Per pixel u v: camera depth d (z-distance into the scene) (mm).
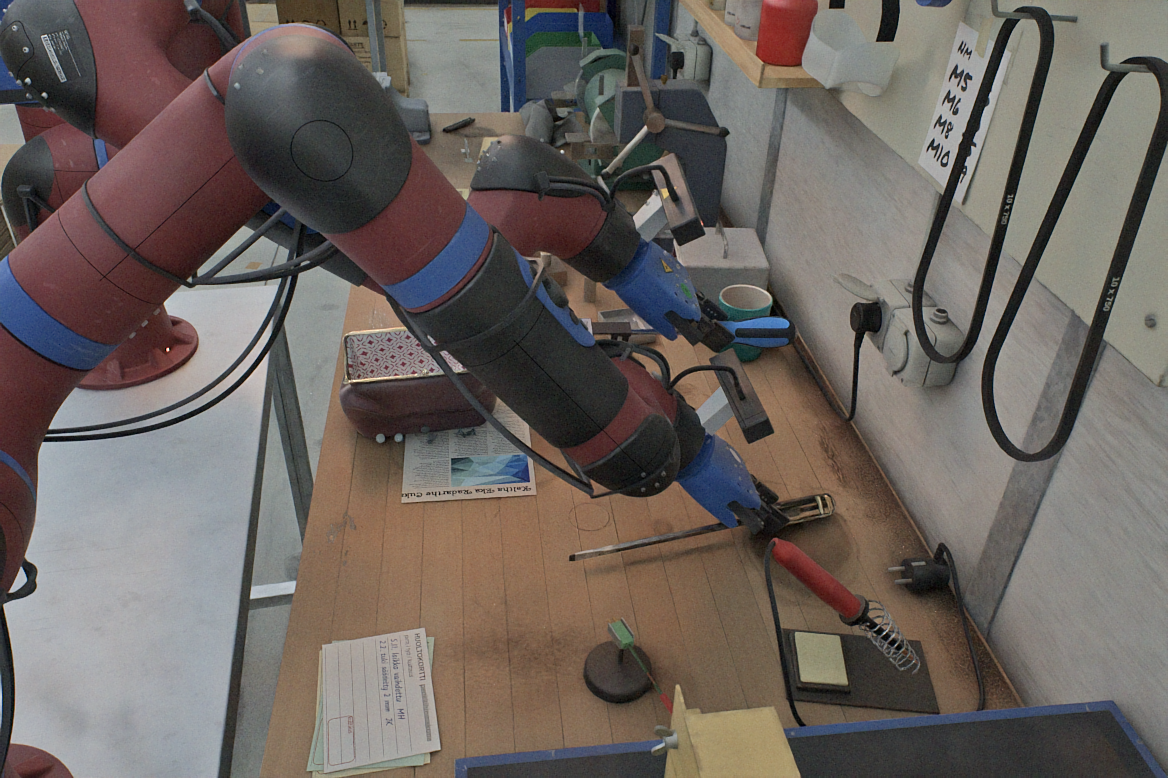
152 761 863
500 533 1103
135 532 1109
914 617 1014
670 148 1653
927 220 1051
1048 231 732
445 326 666
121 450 1236
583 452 774
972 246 1006
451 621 990
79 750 871
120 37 802
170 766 859
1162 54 660
